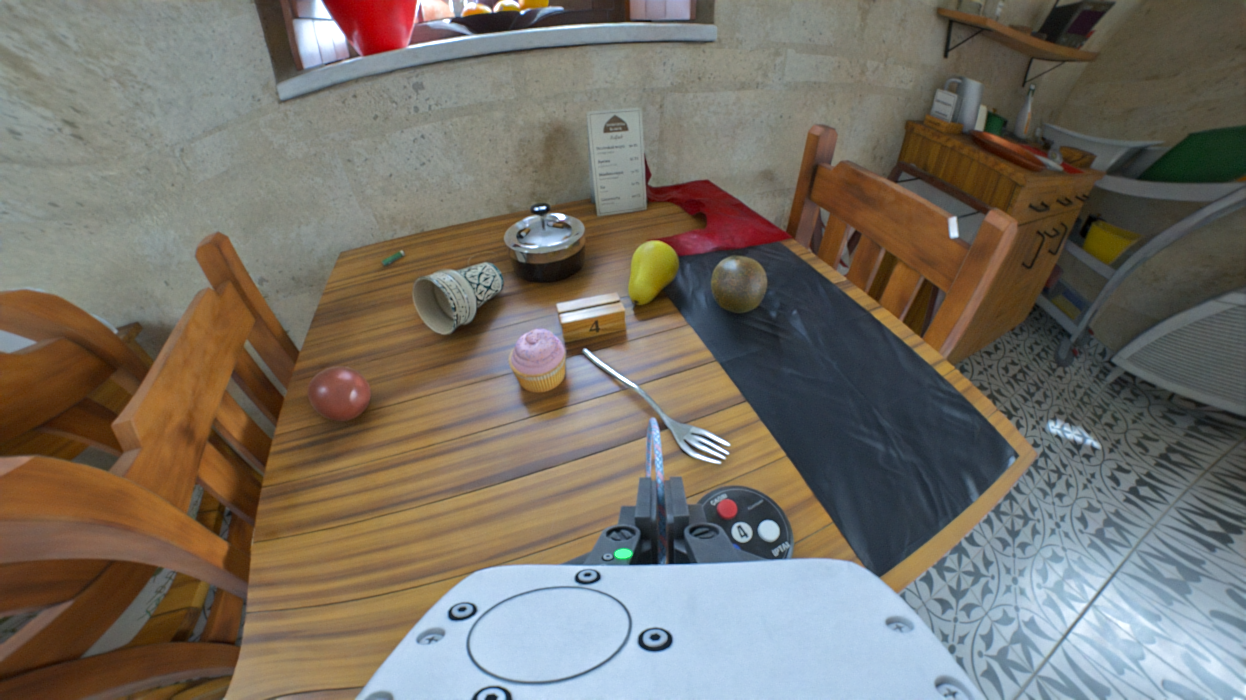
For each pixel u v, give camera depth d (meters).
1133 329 1.176
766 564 0.080
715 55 0.721
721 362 0.443
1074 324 1.213
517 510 0.320
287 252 0.660
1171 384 1.028
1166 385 1.037
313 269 0.702
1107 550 0.748
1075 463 0.966
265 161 0.551
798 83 0.818
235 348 0.409
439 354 0.467
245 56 0.432
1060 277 1.492
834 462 0.342
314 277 0.713
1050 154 0.857
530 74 0.639
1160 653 0.615
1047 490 0.924
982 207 0.767
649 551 0.113
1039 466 1.001
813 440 0.361
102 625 0.328
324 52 0.549
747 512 0.289
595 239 0.672
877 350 0.449
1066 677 0.583
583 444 0.369
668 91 0.742
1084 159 0.908
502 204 0.773
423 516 0.314
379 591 0.263
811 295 0.536
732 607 0.063
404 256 0.655
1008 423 0.352
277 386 0.823
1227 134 0.804
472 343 0.481
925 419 0.369
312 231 0.659
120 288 0.521
